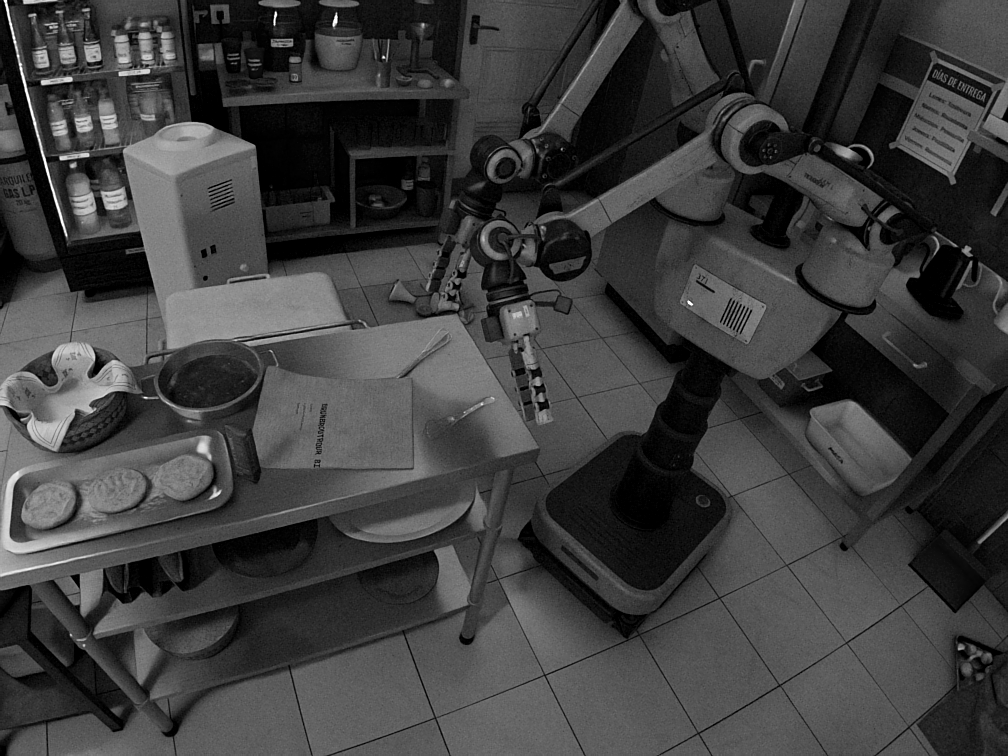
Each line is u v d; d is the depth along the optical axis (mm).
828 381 2492
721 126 812
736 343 1229
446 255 1079
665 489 1628
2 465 1816
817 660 1731
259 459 965
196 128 1793
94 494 845
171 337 1341
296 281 1566
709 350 1283
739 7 1850
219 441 957
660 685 1628
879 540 2123
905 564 2050
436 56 3064
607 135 3720
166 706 1388
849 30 908
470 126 3433
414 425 1076
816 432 2135
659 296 1341
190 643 1213
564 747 1471
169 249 1841
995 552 1961
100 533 798
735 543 2037
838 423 2284
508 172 943
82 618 934
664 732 1527
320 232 2884
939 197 1955
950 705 1625
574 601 1798
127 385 946
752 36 1837
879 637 1809
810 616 1848
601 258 2933
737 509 2153
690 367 1414
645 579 1610
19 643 951
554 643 1688
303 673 1521
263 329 1404
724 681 1655
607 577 1608
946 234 1962
